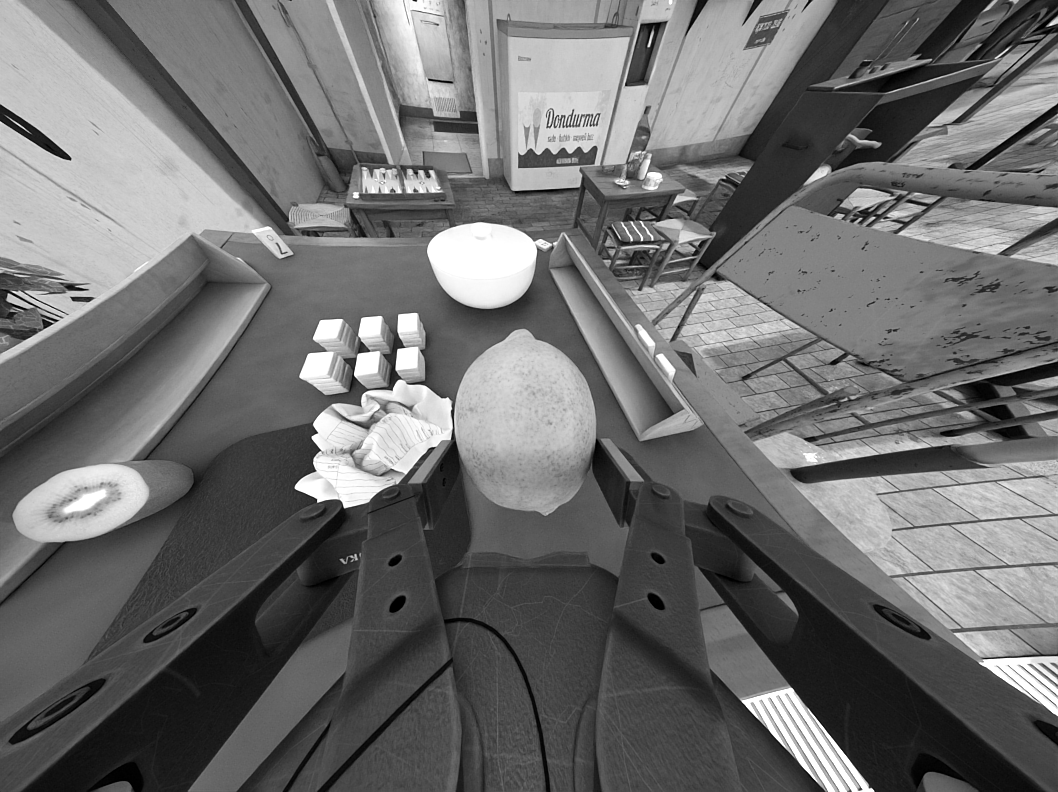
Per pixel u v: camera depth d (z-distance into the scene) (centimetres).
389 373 32.1
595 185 167.5
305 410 29.0
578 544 22.1
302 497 23.4
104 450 25.3
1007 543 94.3
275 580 5.4
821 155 136.1
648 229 155.2
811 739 67.1
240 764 16.5
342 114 247.6
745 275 58.4
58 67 113.8
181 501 23.6
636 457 27.1
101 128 116.1
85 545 22.1
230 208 150.1
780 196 149.2
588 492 24.7
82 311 26.4
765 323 157.4
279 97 227.2
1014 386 125.6
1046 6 373.7
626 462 9.2
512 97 221.8
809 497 88.9
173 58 153.7
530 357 9.6
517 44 205.4
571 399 9.3
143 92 134.1
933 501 99.9
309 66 228.3
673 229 165.0
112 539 22.3
